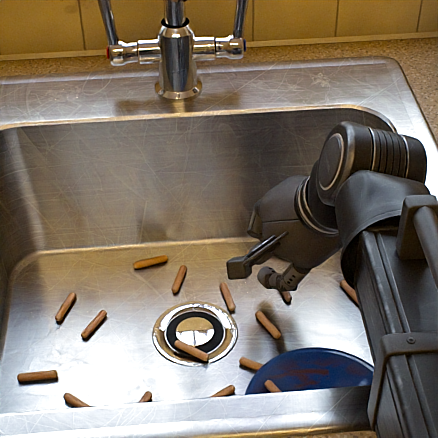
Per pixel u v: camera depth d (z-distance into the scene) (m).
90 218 0.974
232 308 0.916
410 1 0.994
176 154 0.931
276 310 0.921
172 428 0.600
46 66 0.985
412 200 0.540
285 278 0.843
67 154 0.920
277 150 0.939
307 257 0.793
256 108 0.908
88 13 0.970
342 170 0.653
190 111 0.906
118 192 0.955
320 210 0.714
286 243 0.785
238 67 0.970
